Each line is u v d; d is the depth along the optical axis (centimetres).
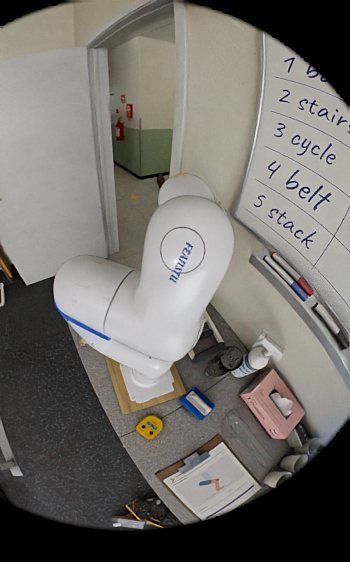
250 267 47.9
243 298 53.8
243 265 50.2
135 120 281.8
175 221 13.3
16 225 140.9
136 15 29.4
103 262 20.3
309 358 31.8
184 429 40.7
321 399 25.3
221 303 65.1
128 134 323.2
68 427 100.4
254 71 19.9
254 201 38.3
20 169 113.0
